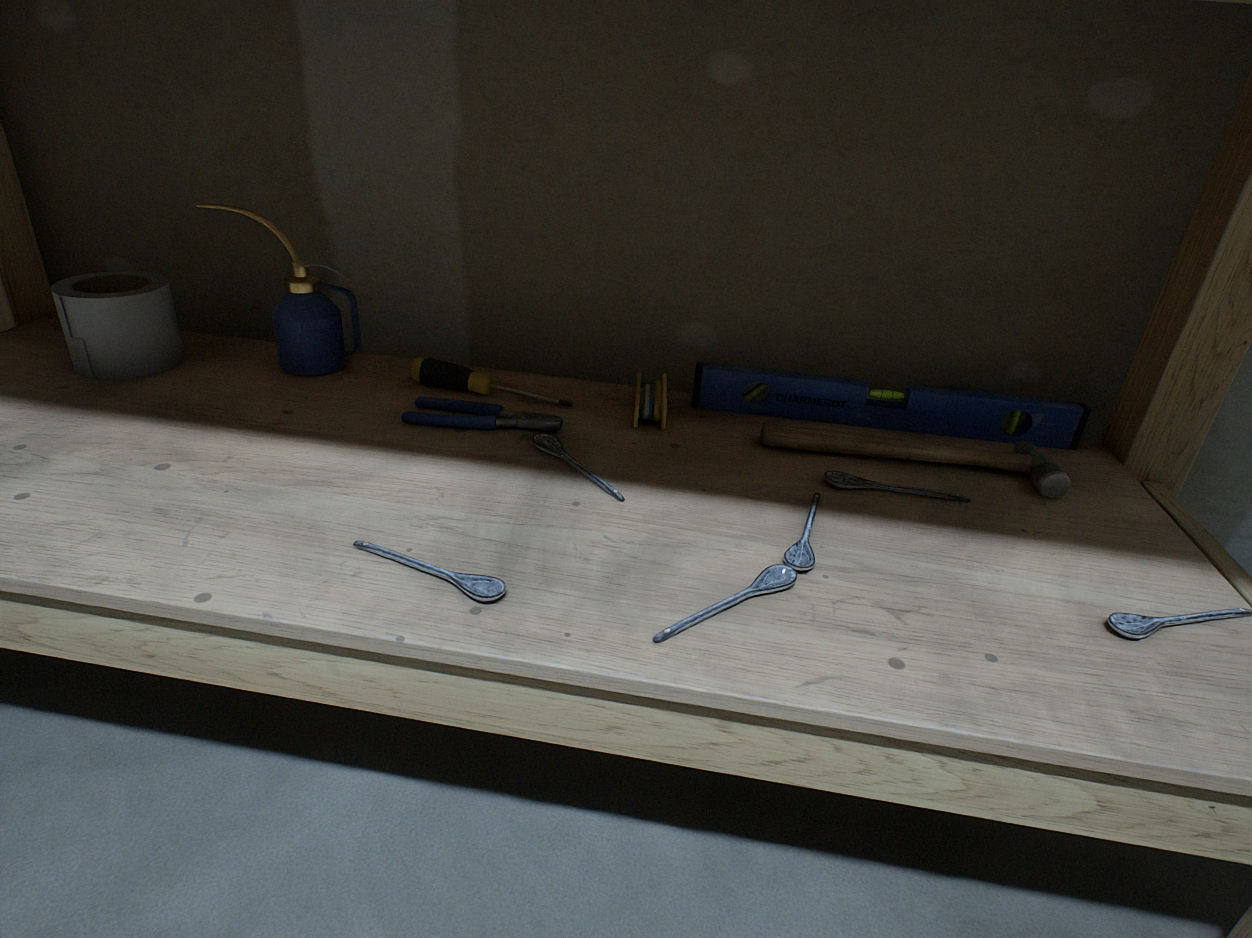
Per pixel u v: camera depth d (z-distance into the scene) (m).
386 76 0.892
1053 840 0.710
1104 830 0.525
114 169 0.996
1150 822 0.515
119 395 0.843
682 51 0.834
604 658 0.531
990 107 0.814
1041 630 0.591
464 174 0.931
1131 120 0.800
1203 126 0.792
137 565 0.586
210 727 0.757
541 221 0.943
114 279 0.912
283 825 0.670
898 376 0.964
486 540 0.646
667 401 0.931
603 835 0.683
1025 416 0.963
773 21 0.808
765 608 0.592
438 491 0.711
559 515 0.689
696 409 0.916
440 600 0.574
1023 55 0.788
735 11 0.809
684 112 0.861
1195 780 0.483
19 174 1.020
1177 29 0.758
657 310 0.972
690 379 1.009
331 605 0.560
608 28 0.834
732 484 0.761
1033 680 0.541
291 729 0.762
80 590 0.559
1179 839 0.518
